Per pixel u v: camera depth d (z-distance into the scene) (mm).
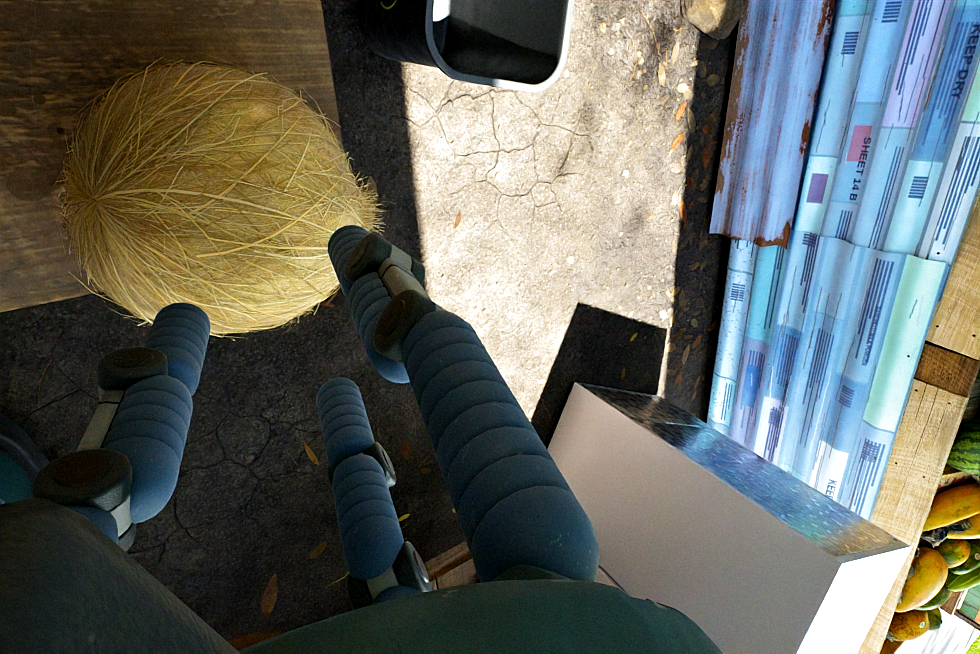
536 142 1400
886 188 1517
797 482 1594
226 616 1342
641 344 1913
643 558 1445
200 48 257
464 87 1244
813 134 1610
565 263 1590
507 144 1354
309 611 1480
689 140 1715
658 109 1599
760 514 1245
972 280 1421
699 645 55
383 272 140
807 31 1535
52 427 1011
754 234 1799
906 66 1398
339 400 192
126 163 183
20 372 957
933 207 1437
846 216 1614
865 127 1514
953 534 1784
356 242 166
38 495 96
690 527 1364
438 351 98
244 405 1198
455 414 85
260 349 1178
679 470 1417
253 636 1402
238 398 1185
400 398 1421
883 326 1610
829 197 1630
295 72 283
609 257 1684
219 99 196
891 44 1420
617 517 1530
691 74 1627
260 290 205
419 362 100
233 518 1269
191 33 254
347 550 142
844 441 1790
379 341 113
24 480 864
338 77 1090
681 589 1350
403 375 119
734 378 2064
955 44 1313
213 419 1170
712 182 1844
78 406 1023
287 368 1225
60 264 254
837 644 1301
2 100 225
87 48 236
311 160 210
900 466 1687
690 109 1673
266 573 1366
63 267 255
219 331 227
